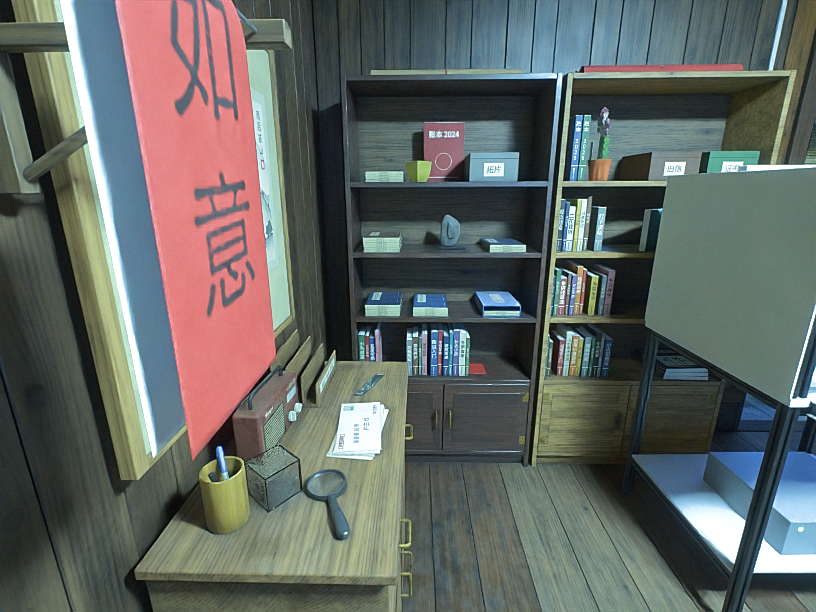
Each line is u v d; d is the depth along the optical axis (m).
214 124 0.296
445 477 2.019
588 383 1.959
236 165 0.333
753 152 1.687
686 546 1.624
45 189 0.531
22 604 0.502
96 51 0.222
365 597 0.683
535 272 1.891
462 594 1.434
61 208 0.520
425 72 1.749
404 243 2.106
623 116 1.918
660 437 2.025
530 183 1.718
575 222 1.802
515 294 2.165
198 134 0.274
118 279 0.238
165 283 0.237
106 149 0.229
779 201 1.087
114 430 0.607
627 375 2.009
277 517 0.759
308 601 0.688
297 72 1.644
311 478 0.846
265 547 0.696
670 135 1.936
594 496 1.892
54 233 0.544
